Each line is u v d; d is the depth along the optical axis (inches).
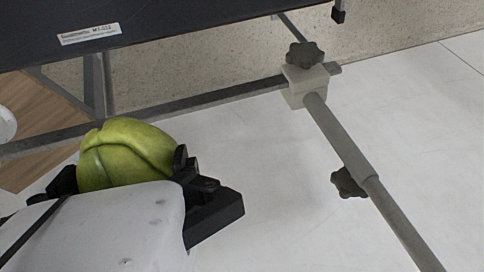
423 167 54.49
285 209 50.73
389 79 69.45
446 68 70.84
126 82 62.51
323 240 47.18
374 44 75.29
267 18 62.79
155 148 10.45
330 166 55.58
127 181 9.83
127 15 20.18
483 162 54.52
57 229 6.67
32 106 29.09
